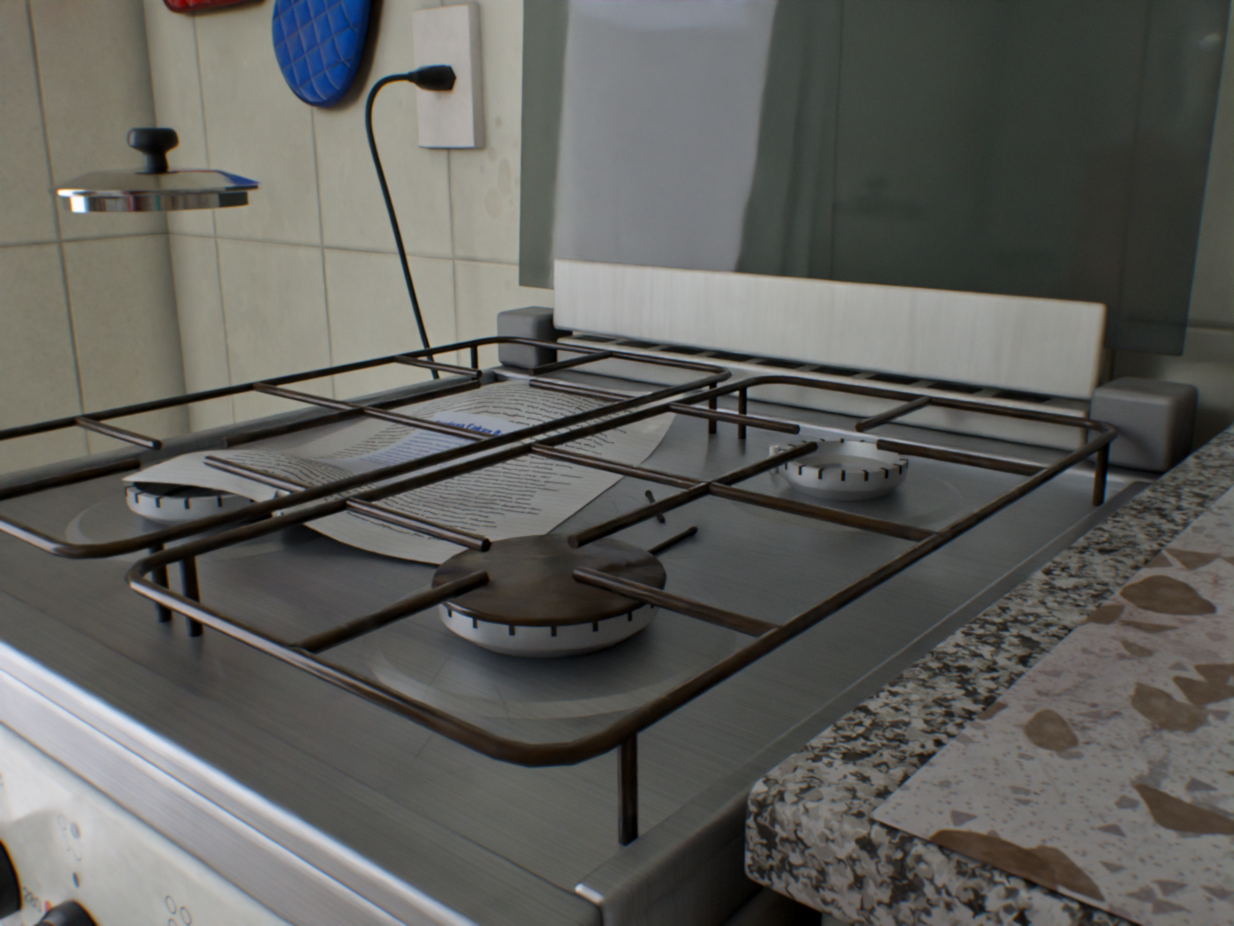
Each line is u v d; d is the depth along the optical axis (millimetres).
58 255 1312
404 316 1160
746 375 809
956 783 297
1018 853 268
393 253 1151
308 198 1219
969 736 320
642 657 434
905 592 501
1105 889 256
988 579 514
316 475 613
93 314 1353
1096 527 488
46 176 1288
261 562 544
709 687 344
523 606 428
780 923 362
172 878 381
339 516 578
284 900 335
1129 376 727
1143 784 296
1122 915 248
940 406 688
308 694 416
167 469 612
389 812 328
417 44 1051
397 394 854
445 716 321
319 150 1191
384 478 555
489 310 1081
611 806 345
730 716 397
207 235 1355
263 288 1305
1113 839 273
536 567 462
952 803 288
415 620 469
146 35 1348
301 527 581
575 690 410
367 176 1151
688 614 397
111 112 1331
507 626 423
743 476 546
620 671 423
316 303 1248
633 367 873
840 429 739
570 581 448
